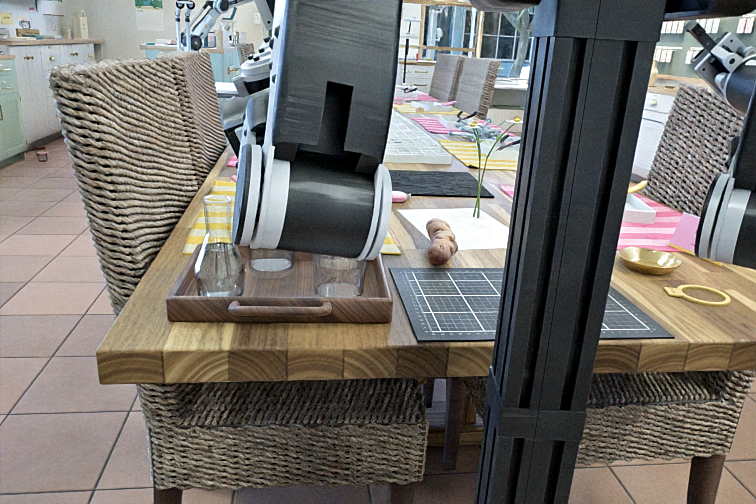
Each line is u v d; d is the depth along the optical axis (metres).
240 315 0.633
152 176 1.051
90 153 0.805
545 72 0.383
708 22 4.709
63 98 0.782
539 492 0.467
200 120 1.538
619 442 1.106
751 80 0.572
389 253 0.915
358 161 0.330
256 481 1.002
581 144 0.378
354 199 0.331
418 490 1.515
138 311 0.688
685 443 1.139
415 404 1.040
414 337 0.664
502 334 0.461
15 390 1.829
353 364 0.643
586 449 1.107
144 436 1.657
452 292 0.783
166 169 1.123
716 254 0.391
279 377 0.636
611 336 0.686
